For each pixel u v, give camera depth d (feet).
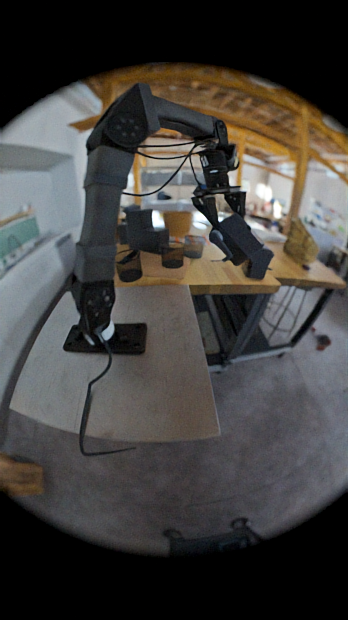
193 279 1.741
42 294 5.517
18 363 3.723
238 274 1.868
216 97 5.208
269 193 27.218
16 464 0.911
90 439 2.520
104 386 0.760
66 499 1.033
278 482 1.480
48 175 5.430
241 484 1.702
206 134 0.576
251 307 2.198
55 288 6.539
